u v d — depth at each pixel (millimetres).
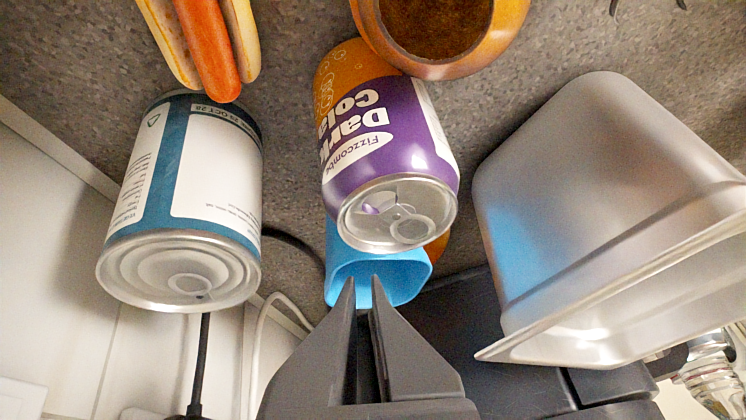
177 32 195
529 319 238
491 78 274
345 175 175
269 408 112
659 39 271
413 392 114
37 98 234
